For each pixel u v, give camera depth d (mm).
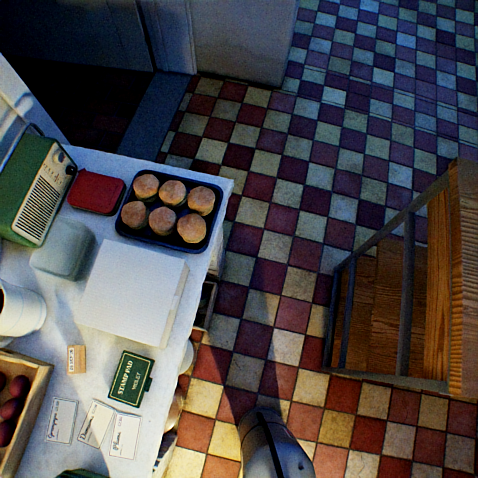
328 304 1538
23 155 670
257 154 1768
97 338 706
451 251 638
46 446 631
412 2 2288
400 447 1352
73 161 788
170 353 706
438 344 656
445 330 642
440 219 745
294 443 842
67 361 645
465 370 517
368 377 923
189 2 1489
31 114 746
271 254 1599
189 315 733
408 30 2181
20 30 1729
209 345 1460
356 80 1986
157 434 653
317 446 1344
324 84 1961
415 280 1095
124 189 805
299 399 1403
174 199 763
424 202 820
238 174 1724
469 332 537
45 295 728
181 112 1836
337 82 1970
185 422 1351
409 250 846
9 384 658
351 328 1253
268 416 1180
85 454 631
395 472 1319
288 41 1589
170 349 708
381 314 1054
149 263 677
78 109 1822
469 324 542
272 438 865
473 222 605
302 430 1362
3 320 576
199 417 1360
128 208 753
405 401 1415
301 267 1587
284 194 1701
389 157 1816
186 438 1331
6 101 677
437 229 751
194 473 1288
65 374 678
